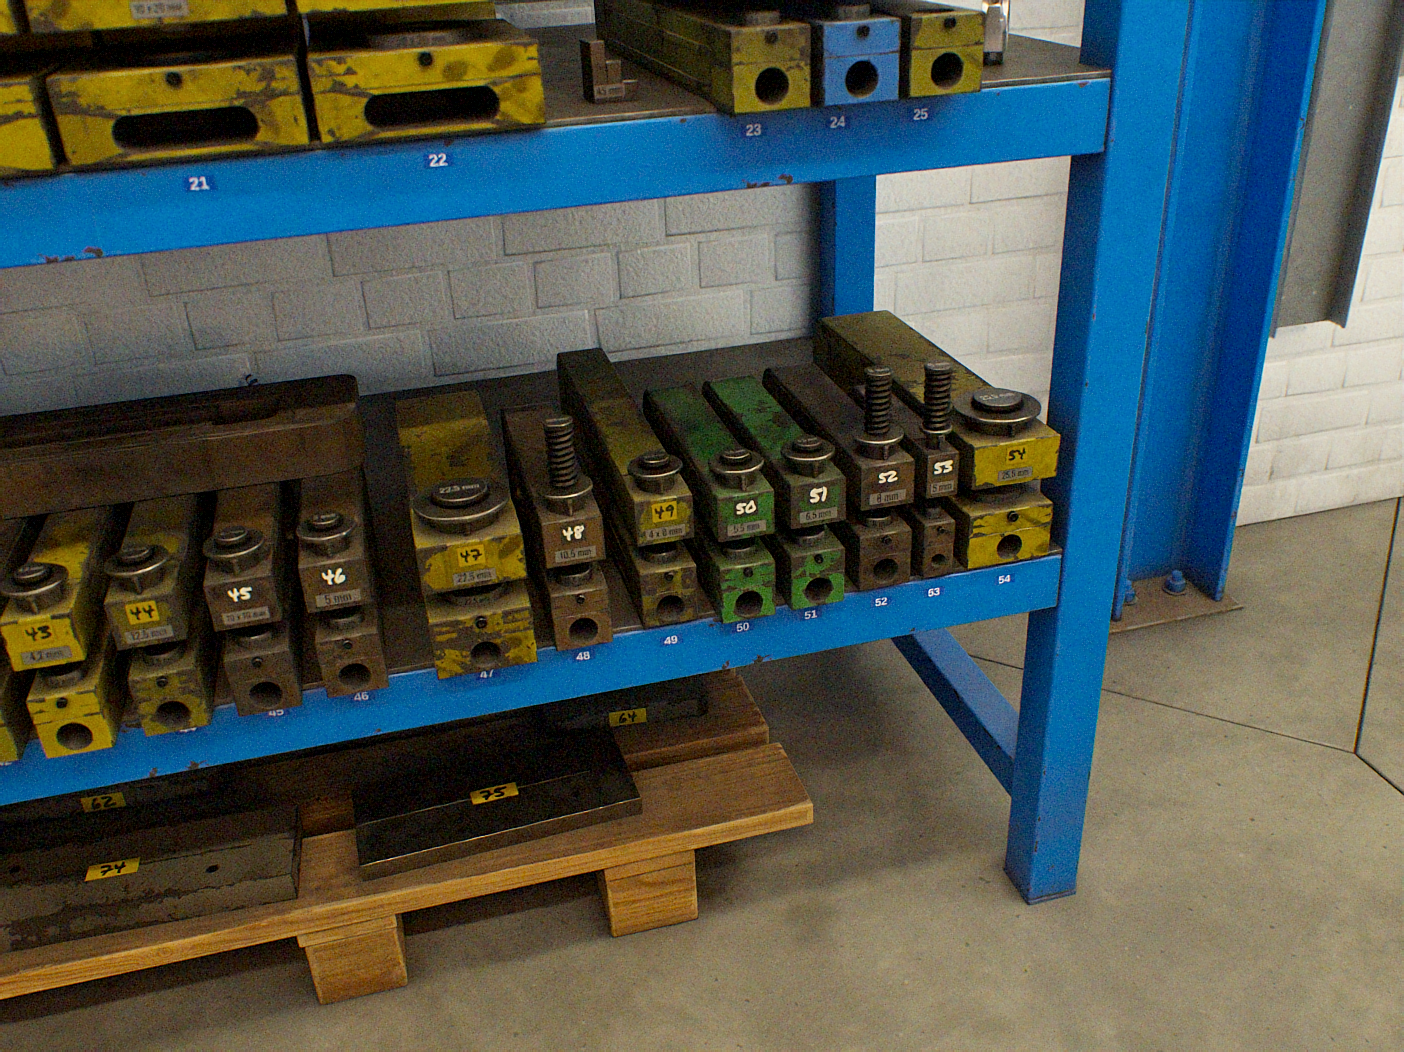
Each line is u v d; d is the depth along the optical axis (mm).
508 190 901
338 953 1284
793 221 1699
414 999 1313
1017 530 1154
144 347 1549
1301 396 2067
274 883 1245
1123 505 1174
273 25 1019
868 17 883
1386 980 1276
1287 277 1907
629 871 1334
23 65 862
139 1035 1285
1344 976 1283
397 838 1301
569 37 1373
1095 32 998
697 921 1394
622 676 1116
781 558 1113
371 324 1610
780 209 1686
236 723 1036
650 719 1493
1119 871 1433
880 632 1170
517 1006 1298
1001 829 1504
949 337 1840
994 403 1119
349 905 1251
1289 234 1833
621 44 1184
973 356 1869
